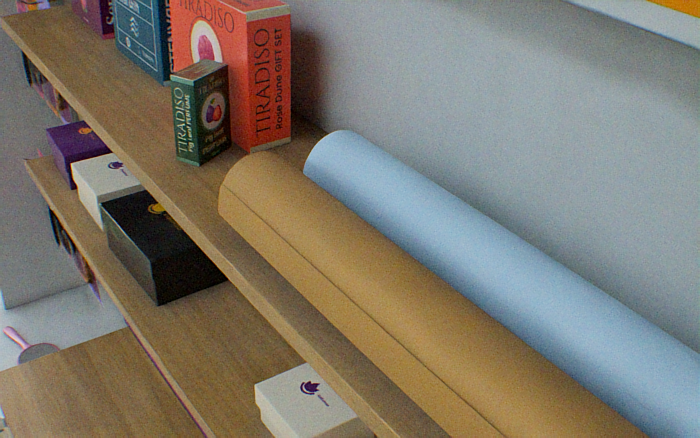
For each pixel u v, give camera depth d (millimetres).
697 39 437
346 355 624
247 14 837
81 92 1071
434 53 772
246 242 760
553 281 586
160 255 1115
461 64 744
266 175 715
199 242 782
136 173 899
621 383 518
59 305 2171
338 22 897
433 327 542
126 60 1184
